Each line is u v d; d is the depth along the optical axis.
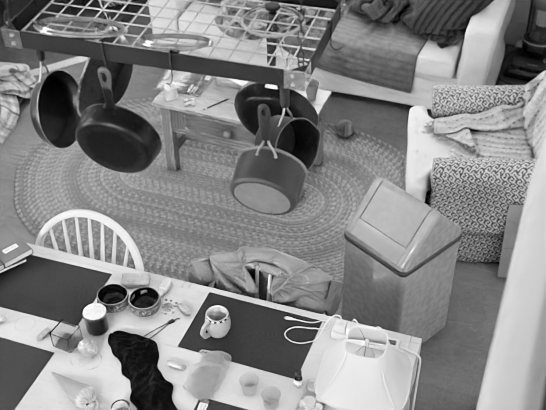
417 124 4.820
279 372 3.226
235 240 4.825
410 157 4.630
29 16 2.465
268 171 2.340
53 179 5.252
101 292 3.469
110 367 3.262
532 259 1.402
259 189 2.365
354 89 5.708
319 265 4.669
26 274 3.626
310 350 3.301
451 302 4.467
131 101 5.836
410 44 5.472
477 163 4.328
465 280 4.578
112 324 3.417
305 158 2.625
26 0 6.404
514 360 1.249
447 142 4.713
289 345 3.318
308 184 5.163
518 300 1.347
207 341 3.341
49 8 6.491
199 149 5.435
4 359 3.297
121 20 6.603
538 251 1.407
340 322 3.295
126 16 6.652
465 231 4.526
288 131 2.641
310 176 5.223
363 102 5.786
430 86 5.503
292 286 3.477
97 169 5.311
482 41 5.188
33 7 2.476
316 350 3.301
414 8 5.508
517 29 6.180
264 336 3.353
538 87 4.625
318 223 4.913
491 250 4.608
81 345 3.265
